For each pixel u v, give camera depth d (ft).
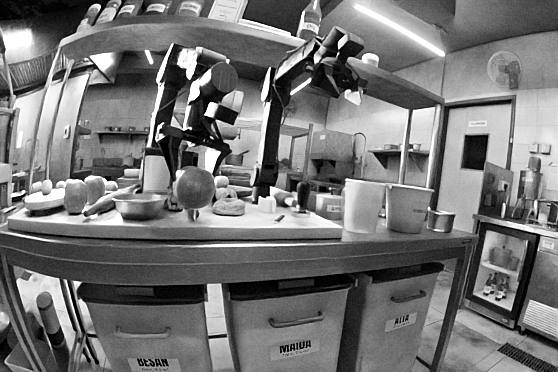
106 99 9.302
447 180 10.571
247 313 1.814
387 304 2.723
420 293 3.025
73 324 1.650
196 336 1.577
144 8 4.822
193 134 1.287
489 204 6.731
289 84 2.558
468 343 5.293
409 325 3.053
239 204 1.926
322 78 1.639
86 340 1.825
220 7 1.762
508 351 4.981
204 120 1.218
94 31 0.747
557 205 5.779
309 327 2.189
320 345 2.305
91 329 2.529
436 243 2.692
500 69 7.152
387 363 2.989
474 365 4.487
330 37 1.689
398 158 12.673
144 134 11.765
